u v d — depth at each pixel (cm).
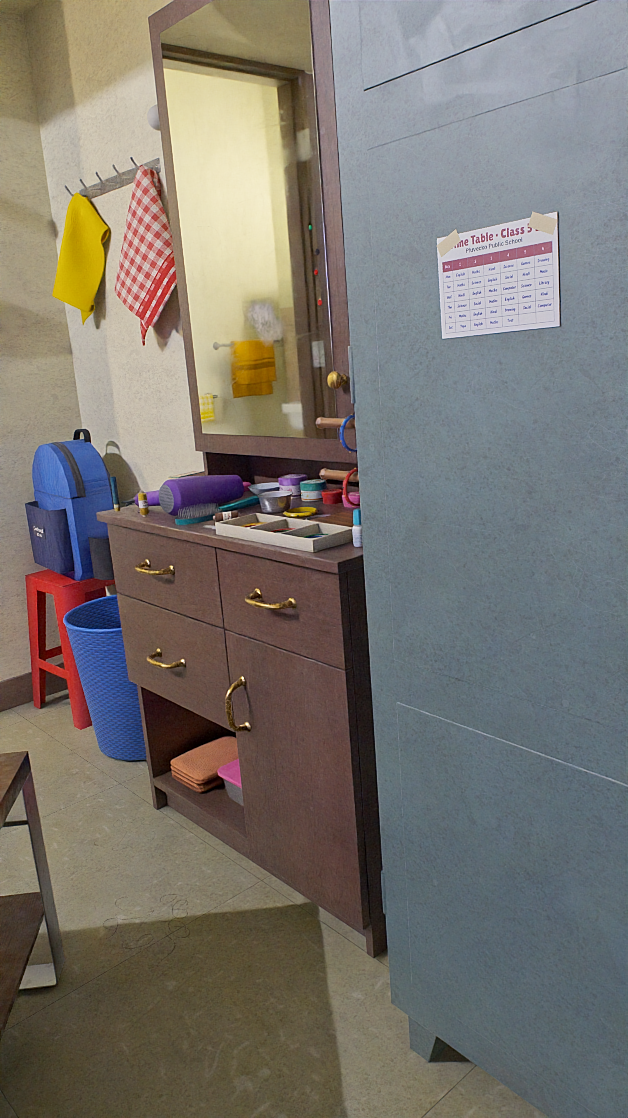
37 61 250.7
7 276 258.3
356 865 146.8
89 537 249.4
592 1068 100.0
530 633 92.7
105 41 222.1
